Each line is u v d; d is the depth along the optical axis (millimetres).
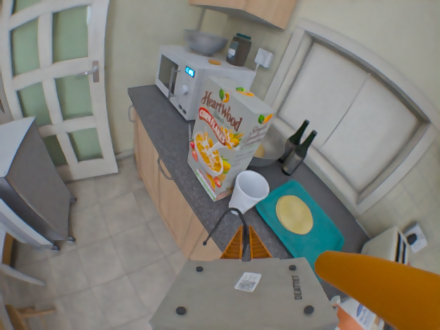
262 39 766
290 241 490
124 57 961
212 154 463
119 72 1021
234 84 396
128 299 800
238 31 858
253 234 219
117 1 604
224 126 391
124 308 740
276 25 604
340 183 705
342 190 679
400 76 330
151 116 739
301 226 536
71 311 524
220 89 367
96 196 1244
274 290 89
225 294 90
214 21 977
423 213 334
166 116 769
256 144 404
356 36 414
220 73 665
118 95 1152
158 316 66
